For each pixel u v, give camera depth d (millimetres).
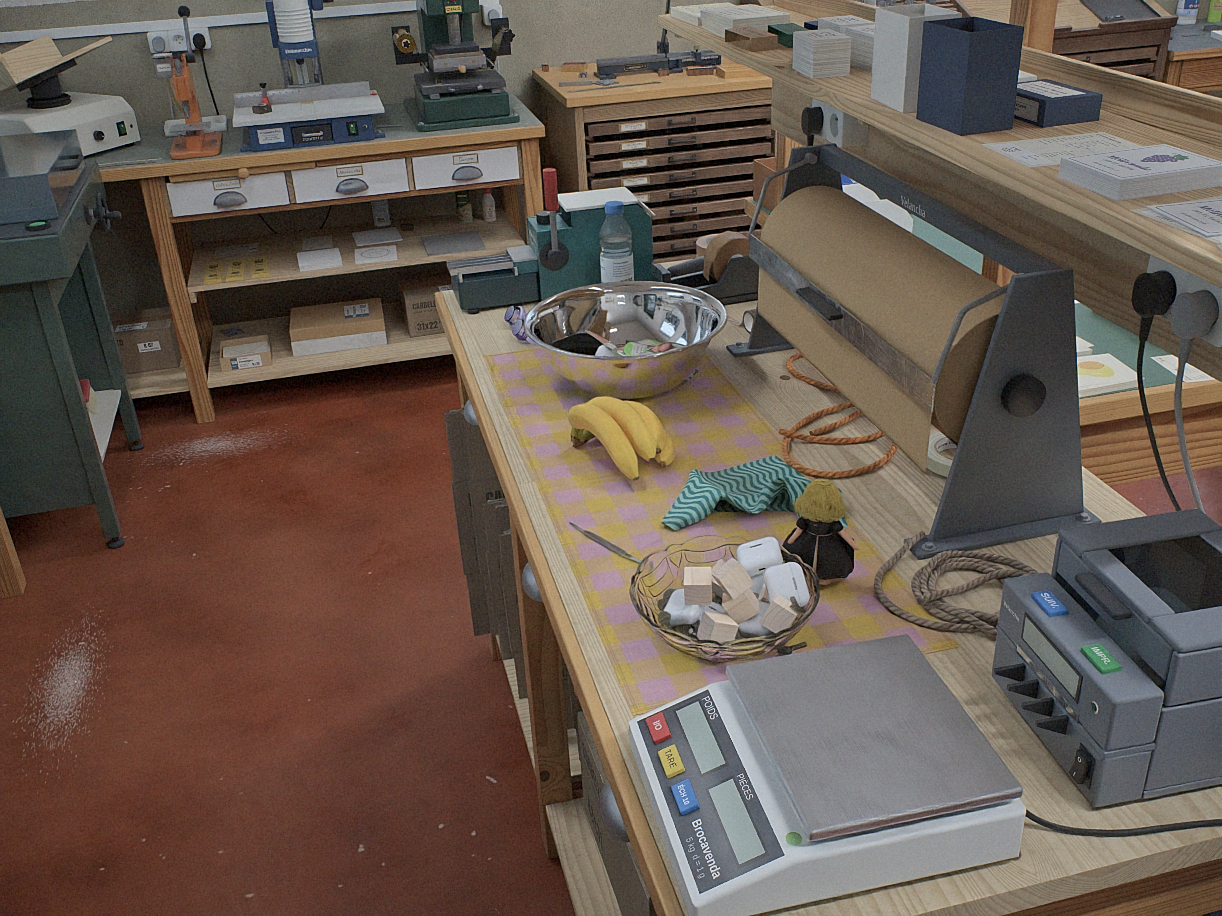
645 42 4425
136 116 4094
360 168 3755
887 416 1574
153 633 2943
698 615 1317
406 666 2781
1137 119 1351
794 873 978
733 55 1910
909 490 1626
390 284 4594
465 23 3976
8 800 2446
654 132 4194
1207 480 3374
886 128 1440
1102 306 1468
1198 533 1166
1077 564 1155
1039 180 1158
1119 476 1973
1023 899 1029
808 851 979
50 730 2635
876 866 997
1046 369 1419
